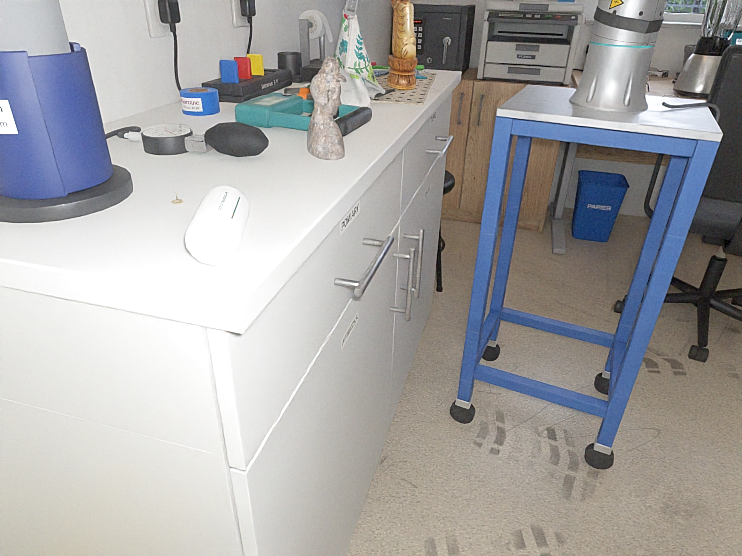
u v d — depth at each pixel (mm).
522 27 2522
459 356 1749
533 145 2433
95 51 813
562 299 2087
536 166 2475
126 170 592
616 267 2341
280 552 629
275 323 505
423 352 1764
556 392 1297
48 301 449
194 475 513
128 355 453
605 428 1274
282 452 581
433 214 1518
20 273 434
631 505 1254
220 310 390
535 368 1702
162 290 398
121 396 485
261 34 1305
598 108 1056
